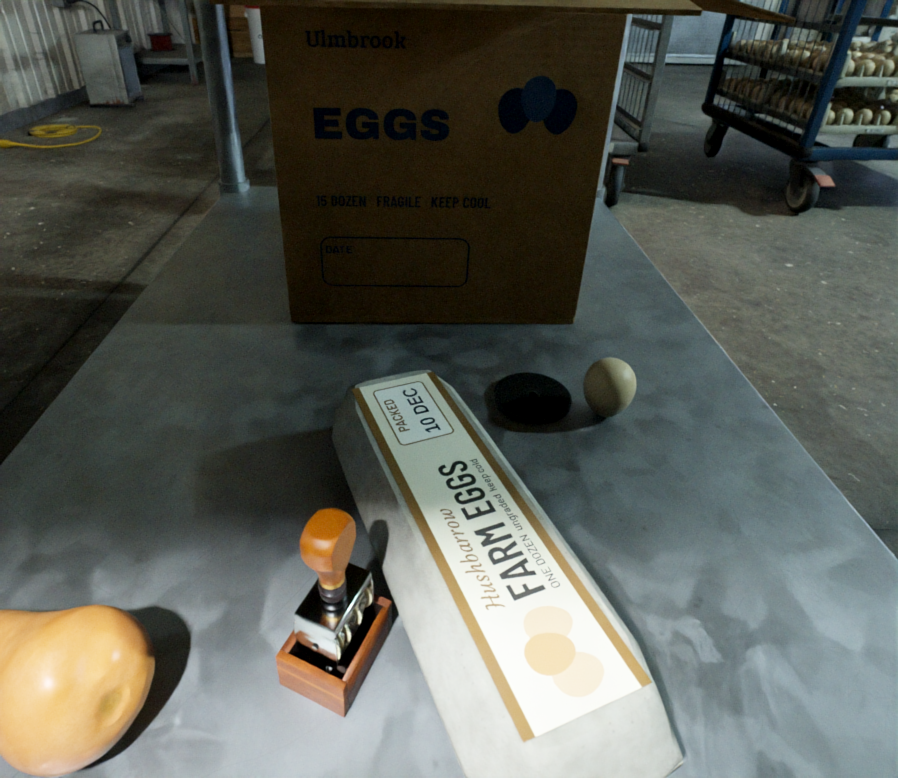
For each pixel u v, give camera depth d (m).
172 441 0.489
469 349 0.618
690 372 0.591
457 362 0.597
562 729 0.249
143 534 0.409
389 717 0.313
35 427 0.500
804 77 1.694
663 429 0.516
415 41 0.515
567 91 0.539
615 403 0.499
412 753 0.299
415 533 0.334
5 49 2.384
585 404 0.544
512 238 0.612
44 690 0.264
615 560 0.400
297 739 0.303
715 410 0.540
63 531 0.410
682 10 0.373
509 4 0.370
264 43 0.513
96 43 2.649
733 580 0.389
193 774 0.290
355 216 0.596
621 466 0.477
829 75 1.559
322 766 0.293
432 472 0.375
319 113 0.544
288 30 0.509
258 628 0.353
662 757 0.266
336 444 0.440
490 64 0.526
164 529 0.413
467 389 0.560
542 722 0.251
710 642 0.352
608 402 0.500
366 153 0.564
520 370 0.588
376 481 0.375
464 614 0.292
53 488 0.443
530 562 0.319
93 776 0.289
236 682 0.326
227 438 0.494
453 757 0.298
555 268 0.630
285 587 0.377
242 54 4.396
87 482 0.448
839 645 0.354
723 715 0.318
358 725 0.309
